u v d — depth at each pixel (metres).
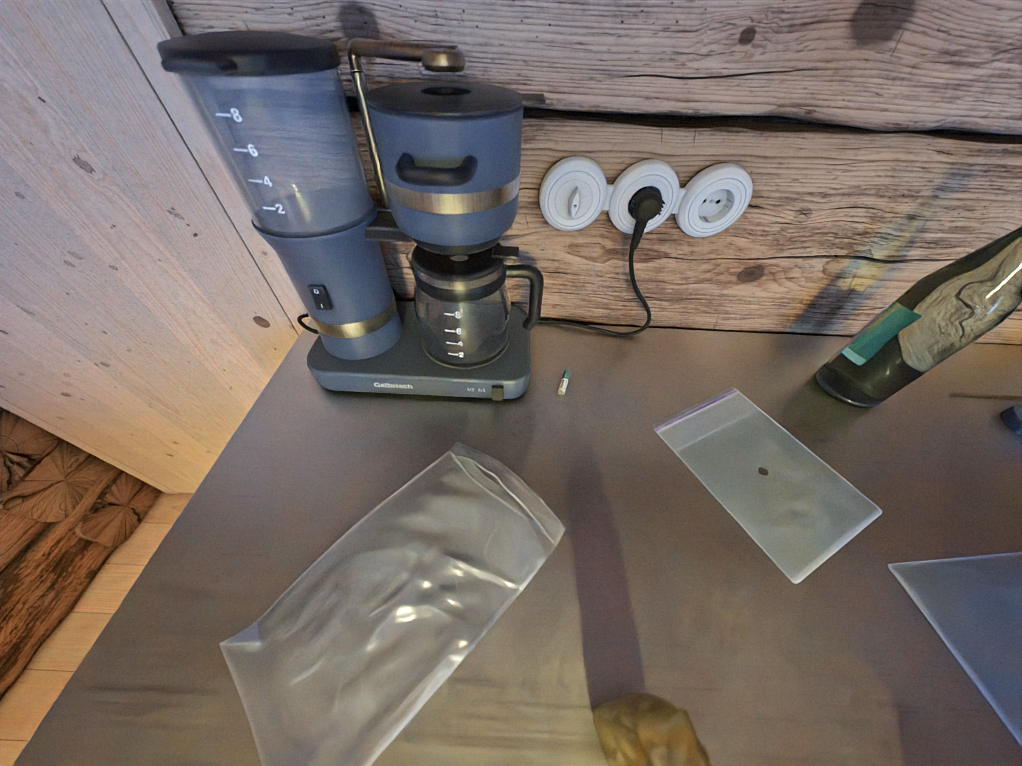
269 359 0.671
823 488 0.402
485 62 0.343
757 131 0.381
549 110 0.406
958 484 0.411
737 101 0.358
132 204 0.445
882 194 0.422
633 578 0.333
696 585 0.331
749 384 0.511
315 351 0.466
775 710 0.273
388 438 0.430
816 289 0.527
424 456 0.415
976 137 0.395
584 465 0.413
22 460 0.894
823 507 0.387
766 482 0.405
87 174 0.419
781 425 0.462
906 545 0.362
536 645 0.297
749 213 0.446
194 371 0.709
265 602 0.312
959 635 0.310
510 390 0.453
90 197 0.440
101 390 0.776
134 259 0.509
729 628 0.309
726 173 0.392
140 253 0.500
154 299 0.566
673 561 0.345
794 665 0.293
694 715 0.270
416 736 0.258
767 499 0.391
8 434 0.866
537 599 0.319
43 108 0.369
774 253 0.485
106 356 0.683
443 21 0.322
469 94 0.271
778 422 0.465
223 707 0.265
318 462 0.406
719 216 0.434
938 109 0.356
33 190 0.436
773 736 0.264
